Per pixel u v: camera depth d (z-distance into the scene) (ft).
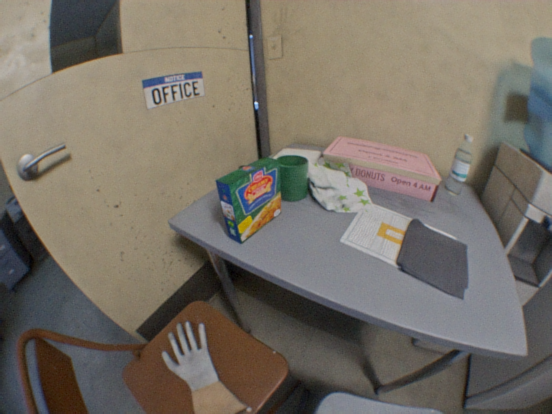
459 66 1.187
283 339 2.884
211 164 2.642
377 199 1.620
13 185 0.645
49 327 2.396
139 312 2.129
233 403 1.083
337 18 1.618
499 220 1.229
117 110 1.331
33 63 0.411
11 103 0.399
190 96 1.966
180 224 1.487
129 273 1.932
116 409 1.597
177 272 2.618
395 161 1.706
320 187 1.692
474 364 1.600
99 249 1.553
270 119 3.052
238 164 3.127
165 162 2.019
